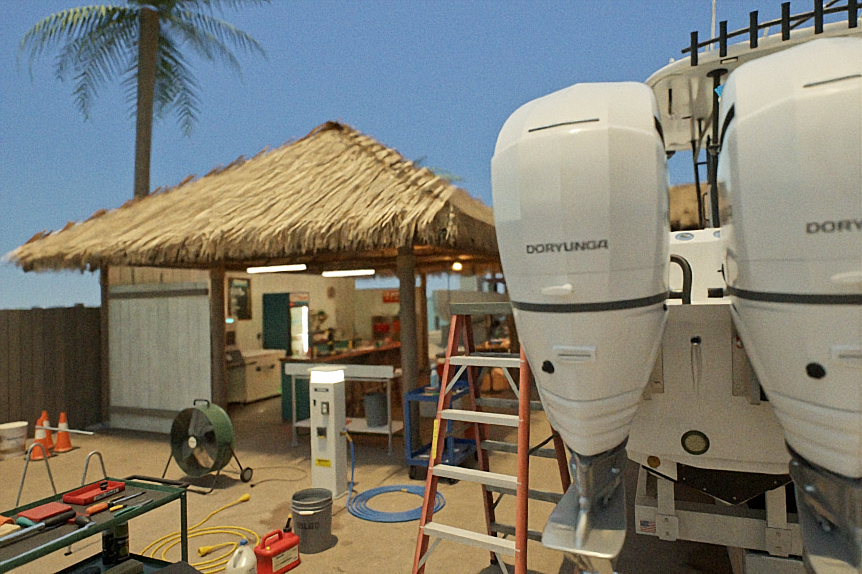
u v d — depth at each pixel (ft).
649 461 8.618
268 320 35.403
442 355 23.092
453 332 10.025
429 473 9.471
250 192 23.131
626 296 5.407
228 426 17.382
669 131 20.929
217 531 13.708
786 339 5.043
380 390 28.466
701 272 9.653
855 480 5.022
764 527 8.996
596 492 6.039
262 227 19.484
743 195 5.071
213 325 23.389
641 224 5.315
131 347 25.532
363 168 21.795
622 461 6.744
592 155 5.182
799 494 6.134
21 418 23.352
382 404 21.174
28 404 23.625
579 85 6.297
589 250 5.264
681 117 19.201
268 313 35.410
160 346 24.758
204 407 17.539
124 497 8.407
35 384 23.914
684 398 7.635
